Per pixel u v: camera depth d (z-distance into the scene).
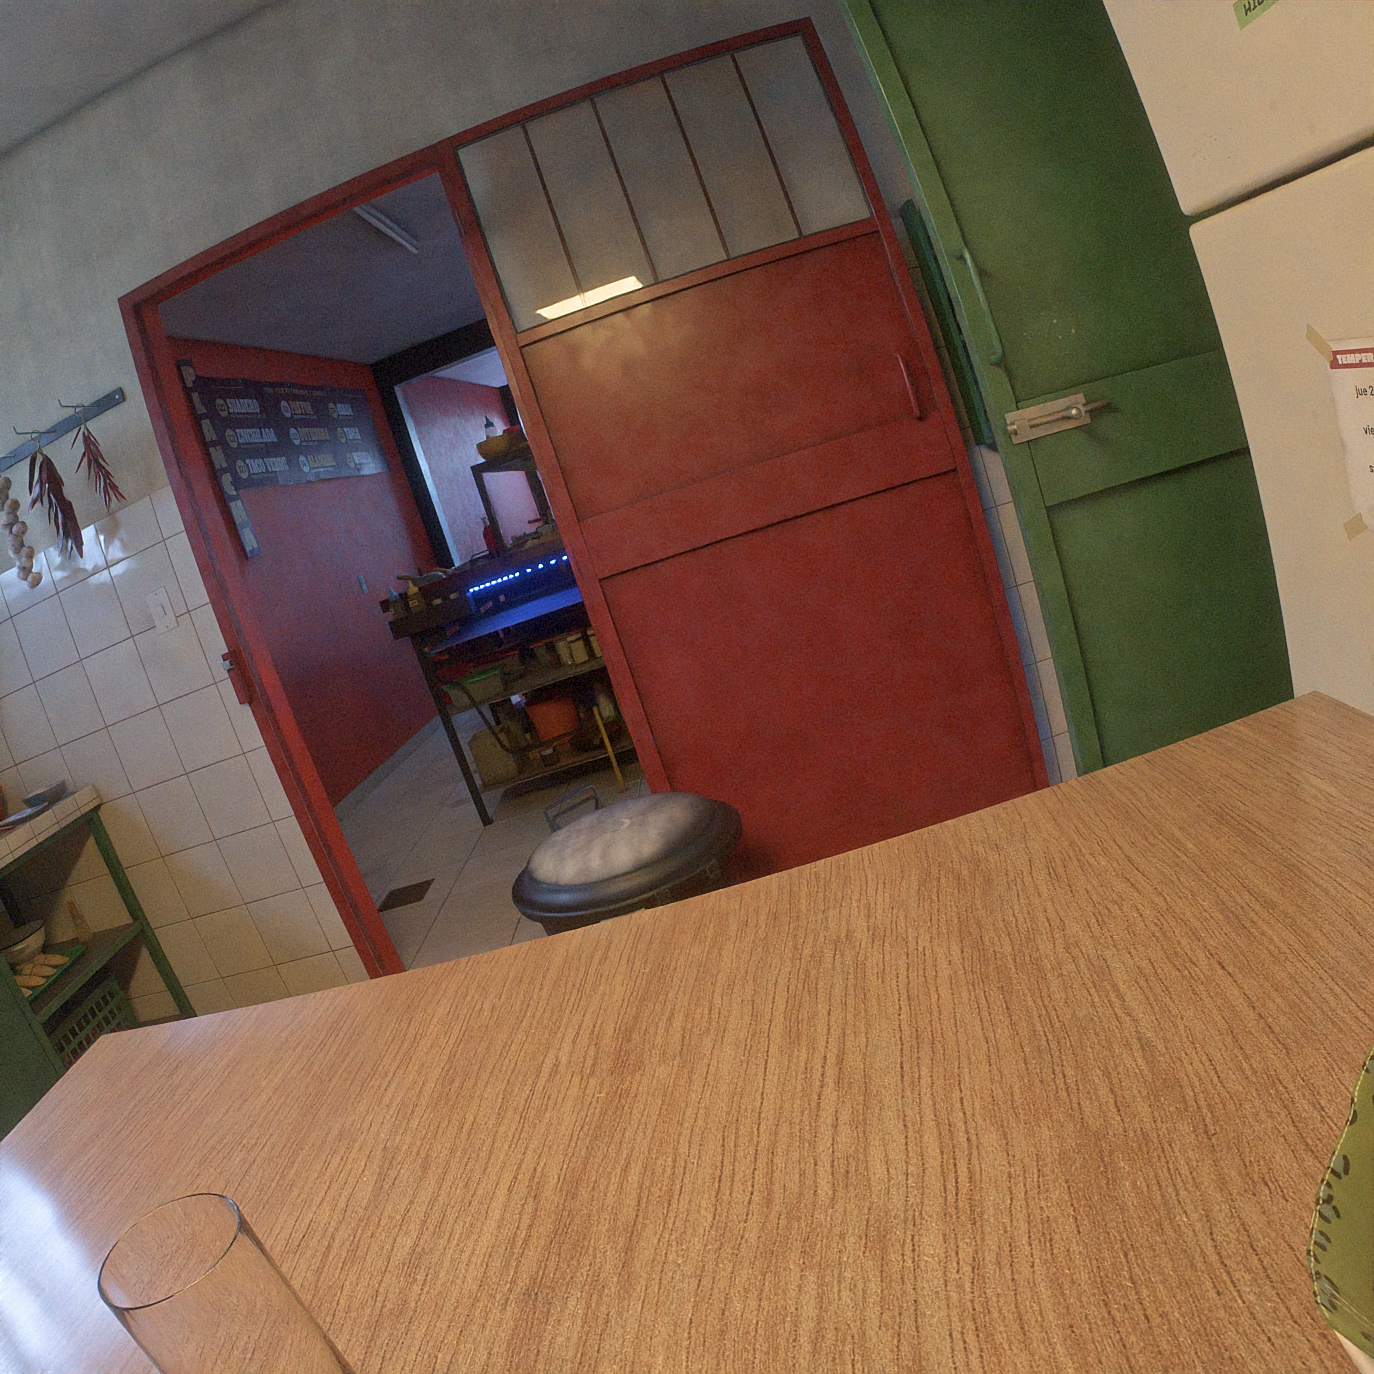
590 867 1.820
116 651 2.342
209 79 1.992
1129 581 1.186
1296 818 0.585
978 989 0.556
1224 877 0.559
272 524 4.946
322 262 4.217
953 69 1.040
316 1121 0.635
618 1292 0.406
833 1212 0.418
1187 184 0.867
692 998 0.662
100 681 2.363
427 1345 0.395
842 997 0.601
